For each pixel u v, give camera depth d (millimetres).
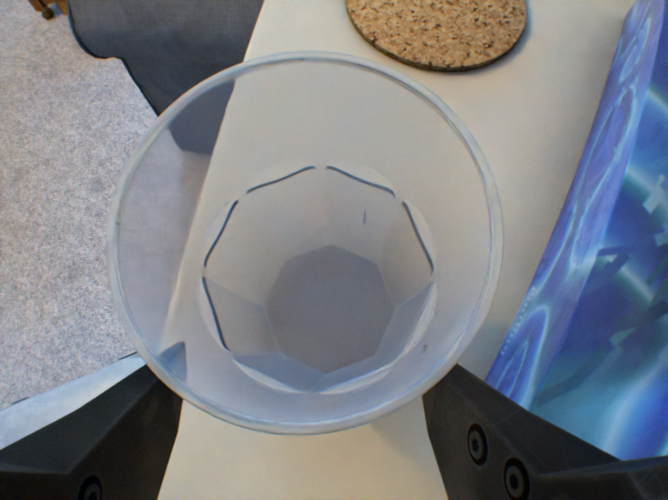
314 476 199
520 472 73
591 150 207
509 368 174
